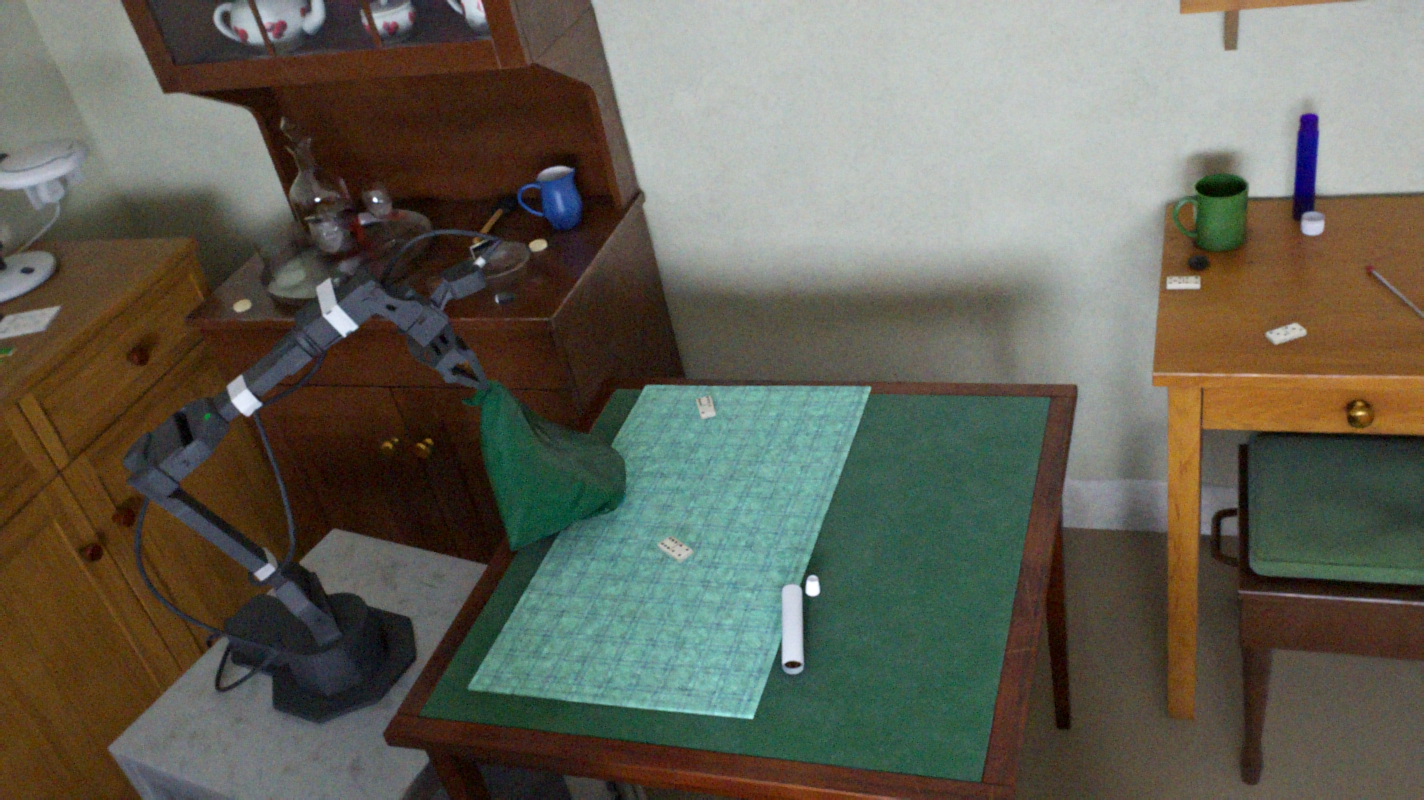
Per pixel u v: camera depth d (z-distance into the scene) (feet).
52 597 7.373
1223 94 6.859
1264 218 6.914
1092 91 7.052
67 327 7.529
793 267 8.291
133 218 9.721
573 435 6.245
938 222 7.799
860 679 5.017
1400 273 6.278
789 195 7.984
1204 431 8.137
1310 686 7.407
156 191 9.494
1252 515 6.309
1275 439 6.697
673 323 8.843
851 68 7.373
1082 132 7.206
